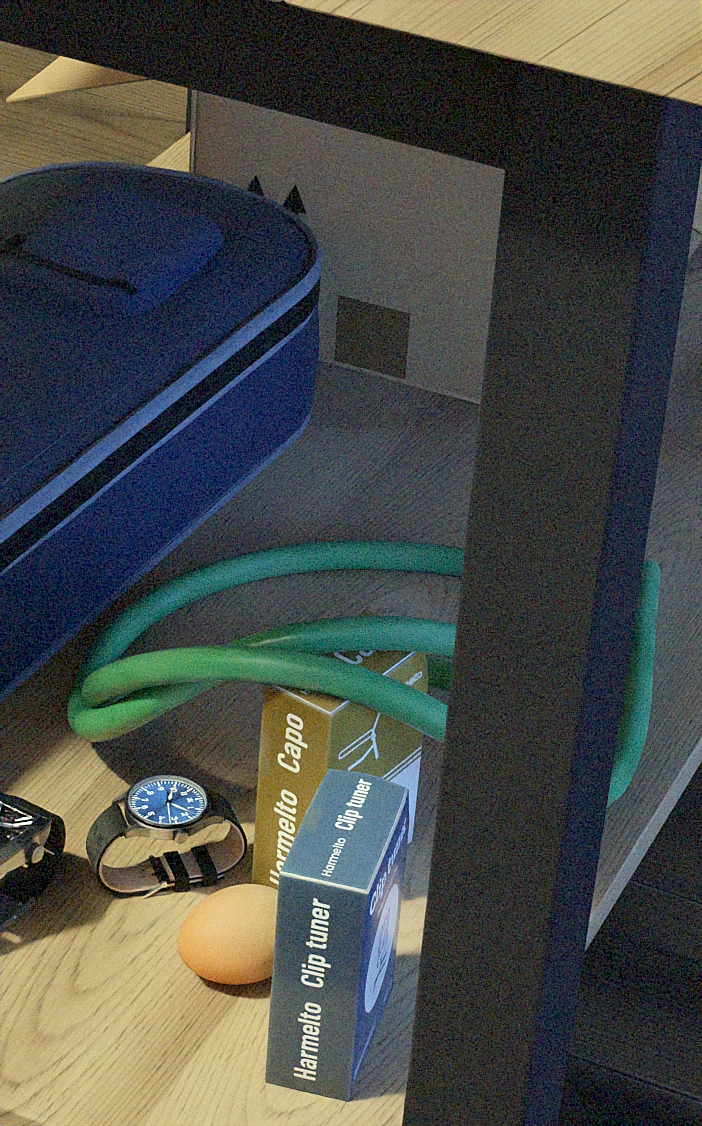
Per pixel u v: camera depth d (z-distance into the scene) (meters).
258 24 0.912
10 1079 1.240
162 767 1.432
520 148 0.882
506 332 0.916
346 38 0.901
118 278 1.580
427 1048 1.085
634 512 0.961
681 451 1.723
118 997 1.289
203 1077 1.249
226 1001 1.291
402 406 1.745
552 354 0.913
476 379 1.745
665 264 0.905
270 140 1.718
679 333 1.846
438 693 1.500
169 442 1.536
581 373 0.912
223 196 1.707
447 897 1.044
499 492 0.947
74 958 1.309
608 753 1.030
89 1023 1.273
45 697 1.474
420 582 1.586
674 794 1.454
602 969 1.643
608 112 0.863
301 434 1.709
